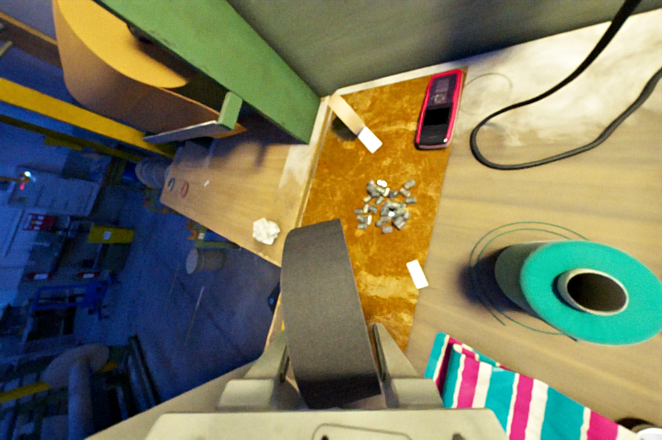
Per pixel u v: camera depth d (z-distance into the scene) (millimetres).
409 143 366
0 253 4850
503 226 267
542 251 147
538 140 267
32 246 5184
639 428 174
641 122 221
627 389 191
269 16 370
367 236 374
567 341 217
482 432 68
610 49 247
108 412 2878
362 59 410
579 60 261
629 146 222
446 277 292
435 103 329
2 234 4831
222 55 358
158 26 289
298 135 523
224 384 953
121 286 4462
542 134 266
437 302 292
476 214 288
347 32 362
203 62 338
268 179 634
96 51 302
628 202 214
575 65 262
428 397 86
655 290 117
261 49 411
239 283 2042
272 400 89
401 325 309
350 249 388
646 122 219
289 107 487
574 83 259
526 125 278
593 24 264
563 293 132
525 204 260
